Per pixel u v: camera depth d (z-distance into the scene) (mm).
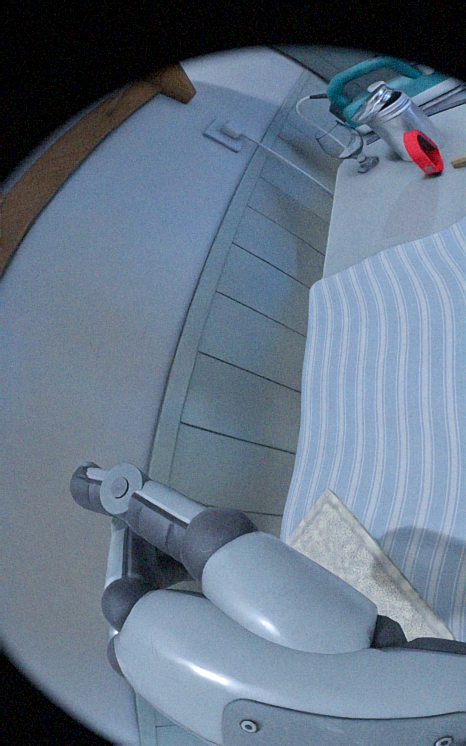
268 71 580
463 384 254
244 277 487
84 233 326
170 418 393
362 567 272
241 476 460
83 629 286
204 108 443
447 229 296
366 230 395
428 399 276
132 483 77
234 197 475
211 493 427
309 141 636
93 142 293
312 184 618
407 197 353
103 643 298
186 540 66
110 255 354
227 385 457
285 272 543
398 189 369
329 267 432
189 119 422
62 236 305
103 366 351
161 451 382
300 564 60
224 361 458
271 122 558
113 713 267
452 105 335
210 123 454
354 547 284
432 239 309
